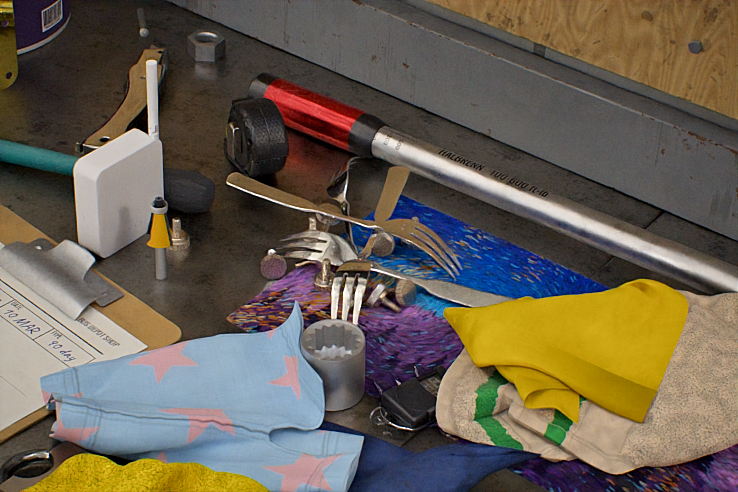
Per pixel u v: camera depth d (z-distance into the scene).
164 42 1.571
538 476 1.119
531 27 1.388
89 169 1.252
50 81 1.505
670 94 1.335
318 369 1.143
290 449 1.124
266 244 1.319
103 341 1.208
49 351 1.196
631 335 1.194
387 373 1.188
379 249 1.306
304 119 1.427
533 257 1.318
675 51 1.313
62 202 1.353
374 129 1.400
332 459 1.091
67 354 1.194
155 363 1.187
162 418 1.095
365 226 1.299
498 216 1.364
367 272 1.241
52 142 1.424
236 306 1.254
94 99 1.483
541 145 1.429
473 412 1.140
